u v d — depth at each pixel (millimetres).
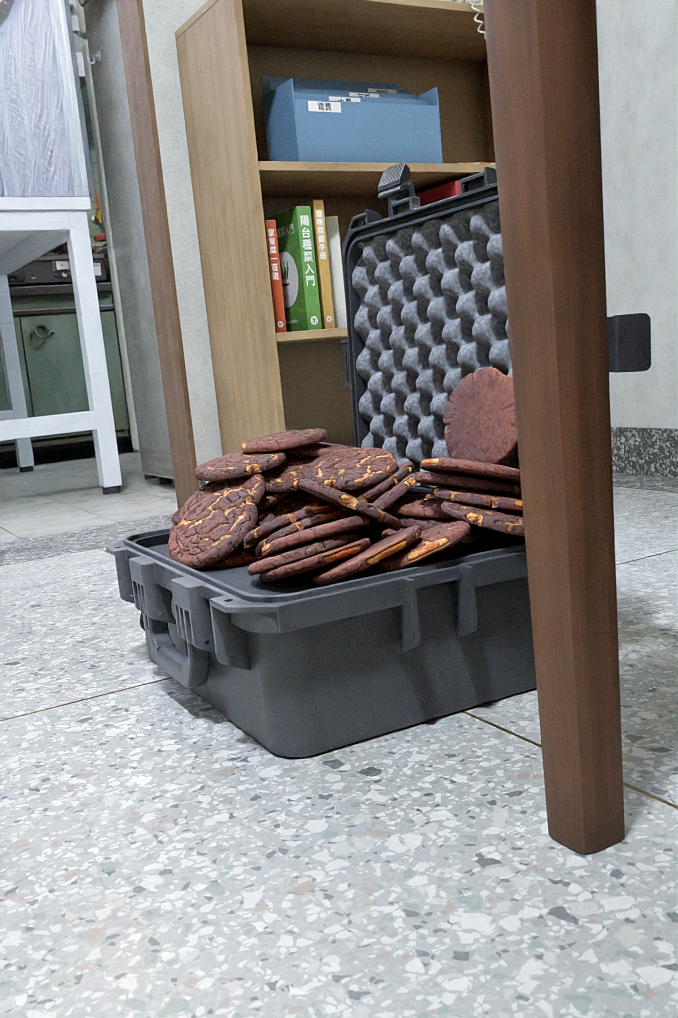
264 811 689
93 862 640
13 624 1295
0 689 1023
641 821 626
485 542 903
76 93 2485
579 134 527
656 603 1111
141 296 2528
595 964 489
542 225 530
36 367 3650
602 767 587
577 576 562
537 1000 467
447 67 2221
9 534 2075
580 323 542
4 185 3317
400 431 1119
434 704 823
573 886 560
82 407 3748
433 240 1035
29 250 2884
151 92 1918
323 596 746
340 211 2121
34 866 642
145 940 546
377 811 673
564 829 601
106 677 1030
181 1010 484
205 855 635
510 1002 467
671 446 1999
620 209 2018
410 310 1072
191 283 1996
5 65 3031
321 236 1856
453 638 824
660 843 597
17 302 3594
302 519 881
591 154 533
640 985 471
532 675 870
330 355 2142
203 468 1026
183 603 832
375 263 1133
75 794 747
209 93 1815
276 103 1867
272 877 600
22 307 3605
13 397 3447
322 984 494
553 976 483
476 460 932
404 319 1077
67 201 2473
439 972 494
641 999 461
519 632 857
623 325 808
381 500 921
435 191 2013
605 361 556
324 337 1824
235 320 1877
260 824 671
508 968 493
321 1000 482
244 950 528
